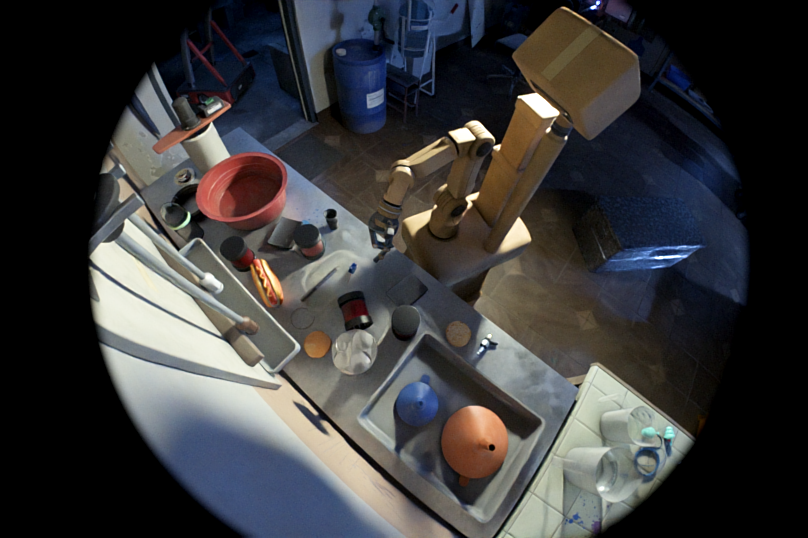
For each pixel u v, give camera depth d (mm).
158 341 240
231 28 3215
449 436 630
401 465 614
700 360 1677
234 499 168
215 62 2452
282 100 2523
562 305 1791
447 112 2616
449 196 873
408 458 611
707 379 1613
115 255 287
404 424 654
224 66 2452
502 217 854
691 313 1844
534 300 1791
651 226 1726
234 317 429
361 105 2131
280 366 527
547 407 699
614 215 1733
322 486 313
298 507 229
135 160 1395
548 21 430
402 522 402
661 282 1945
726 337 1772
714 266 2076
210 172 837
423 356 733
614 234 1666
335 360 553
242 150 1022
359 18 2012
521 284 1836
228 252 727
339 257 848
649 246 1645
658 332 1755
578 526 571
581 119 426
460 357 704
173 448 160
